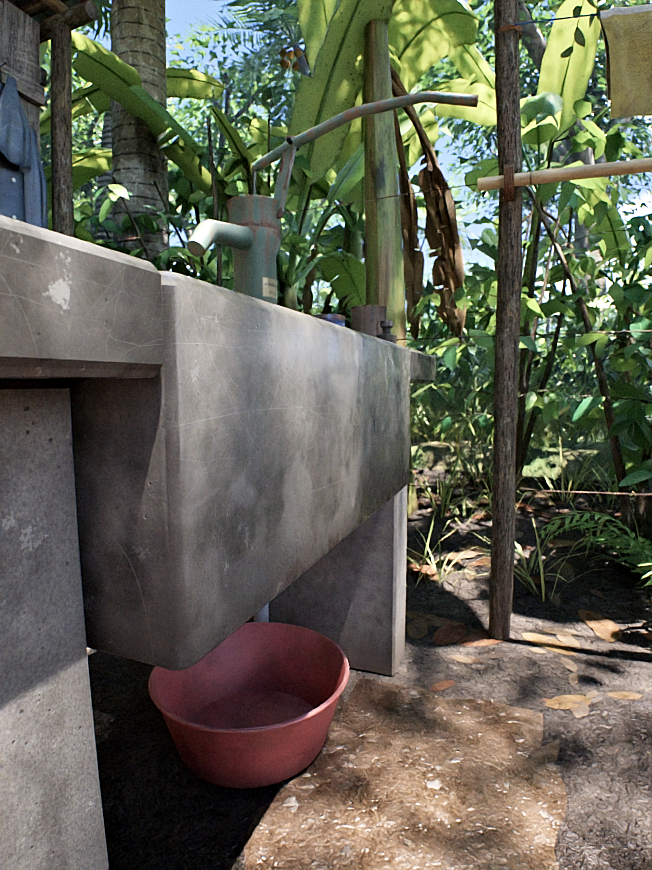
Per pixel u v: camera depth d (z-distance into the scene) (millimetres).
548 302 2295
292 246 2674
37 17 1934
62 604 308
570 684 1154
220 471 365
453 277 2450
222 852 728
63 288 234
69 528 313
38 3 1835
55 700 303
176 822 781
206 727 801
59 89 1822
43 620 295
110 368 268
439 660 1276
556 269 5194
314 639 1123
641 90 1105
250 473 406
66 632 311
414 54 3543
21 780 280
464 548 1937
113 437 333
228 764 830
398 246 2186
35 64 1812
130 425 327
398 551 1192
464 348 2408
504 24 1214
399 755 935
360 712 1068
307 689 1107
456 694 1129
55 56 1808
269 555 441
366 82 2112
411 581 1744
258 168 1199
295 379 481
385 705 1091
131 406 325
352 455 651
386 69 2096
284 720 1038
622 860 695
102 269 255
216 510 362
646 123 12494
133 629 344
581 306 1884
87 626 360
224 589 374
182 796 836
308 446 515
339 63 2183
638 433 1611
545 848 724
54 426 300
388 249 2161
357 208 3813
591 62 4665
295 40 13327
